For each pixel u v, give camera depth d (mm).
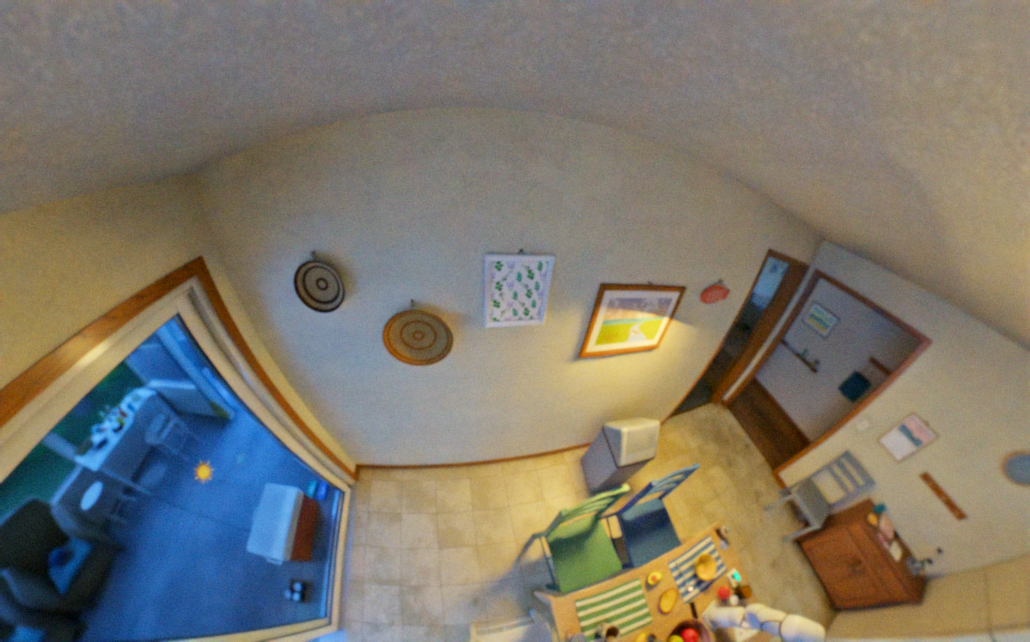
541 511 1686
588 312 1146
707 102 237
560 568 1022
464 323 1082
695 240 959
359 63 224
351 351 1080
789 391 2075
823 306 1560
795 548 829
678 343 1439
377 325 1017
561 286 1036
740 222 904
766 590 686
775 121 177
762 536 1063
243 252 674
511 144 664
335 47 163
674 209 852
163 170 259
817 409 1594
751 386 2667
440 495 1777
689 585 639
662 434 2221
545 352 1267
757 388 2619
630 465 1424
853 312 1157
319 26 114
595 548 1103
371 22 134
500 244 886
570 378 1440
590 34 165
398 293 943
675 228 912
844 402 1229
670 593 631
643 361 1478
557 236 893
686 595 604
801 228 943
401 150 624
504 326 1104
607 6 109
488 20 158
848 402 1176
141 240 281
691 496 1601
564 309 1114
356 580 1088
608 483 1674
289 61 155
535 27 168
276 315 882
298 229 696
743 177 637
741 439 1985
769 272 3381
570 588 913
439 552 1380
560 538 1181
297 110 334
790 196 526
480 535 1518
